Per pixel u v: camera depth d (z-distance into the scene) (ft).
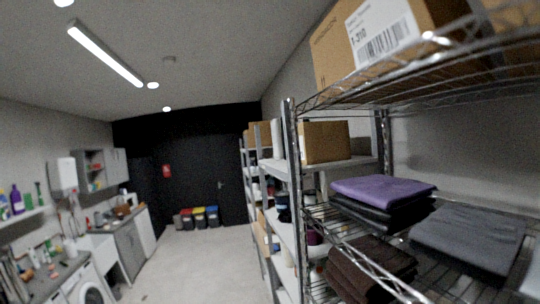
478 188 1.153
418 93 1.322
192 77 6.006
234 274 7.899
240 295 6.417
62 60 2.175
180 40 3.577
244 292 6.605
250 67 6.023
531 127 0.556
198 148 14.127
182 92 7.369
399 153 2.218
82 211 5.750
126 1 1.772
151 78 5.190
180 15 2.696
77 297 2.572
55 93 3.220
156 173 13.339
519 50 0.261
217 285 7.047
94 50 2.395
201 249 10.367
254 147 7.473
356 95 1.394
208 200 14.506
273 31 3.921
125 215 7.939
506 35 0.171
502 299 0.585
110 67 3.583
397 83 1.099
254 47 4.642
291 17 3.382
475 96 1.041
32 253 1.969
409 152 2.049
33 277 1.545
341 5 1.079
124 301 4.983
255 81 7.564
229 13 3.005
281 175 2.553
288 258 3.853
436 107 1.504
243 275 7.810
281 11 3.144
